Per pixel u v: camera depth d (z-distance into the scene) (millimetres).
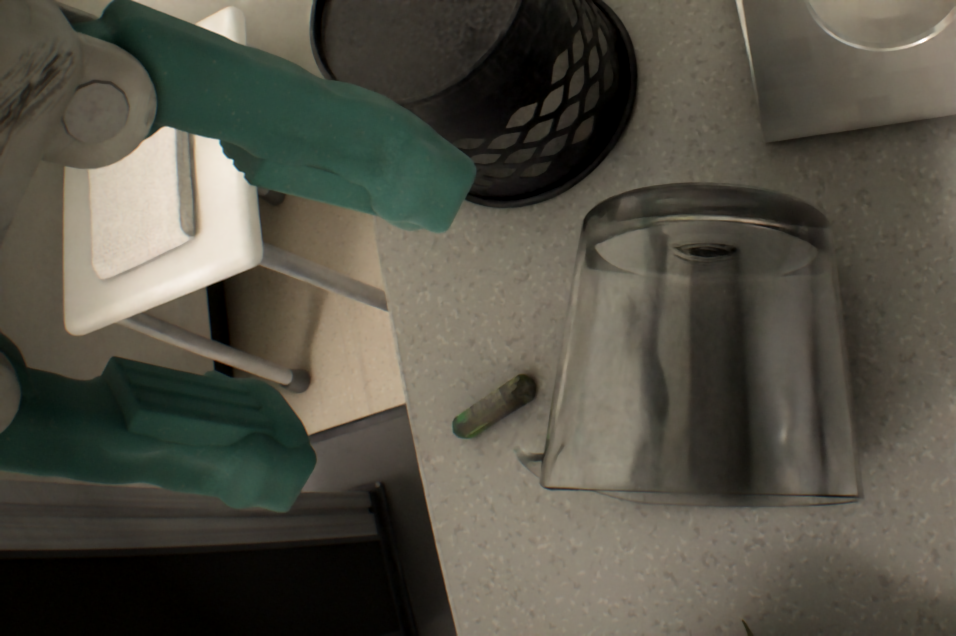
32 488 542
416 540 930
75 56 93
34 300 992
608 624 274
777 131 306
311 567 794
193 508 687
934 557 255
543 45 291
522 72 287
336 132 143
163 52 115
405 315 339
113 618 554
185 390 146
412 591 908
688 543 278
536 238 336
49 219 1069
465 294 336
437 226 157
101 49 107
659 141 338
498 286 333
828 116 298
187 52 118
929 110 294
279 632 709
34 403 120
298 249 1420
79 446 126
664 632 268
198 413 142
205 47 121
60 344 1005
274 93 131
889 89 287
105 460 130
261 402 160
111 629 547
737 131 330
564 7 304
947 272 289
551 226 337
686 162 331
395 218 150
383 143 150
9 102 87
